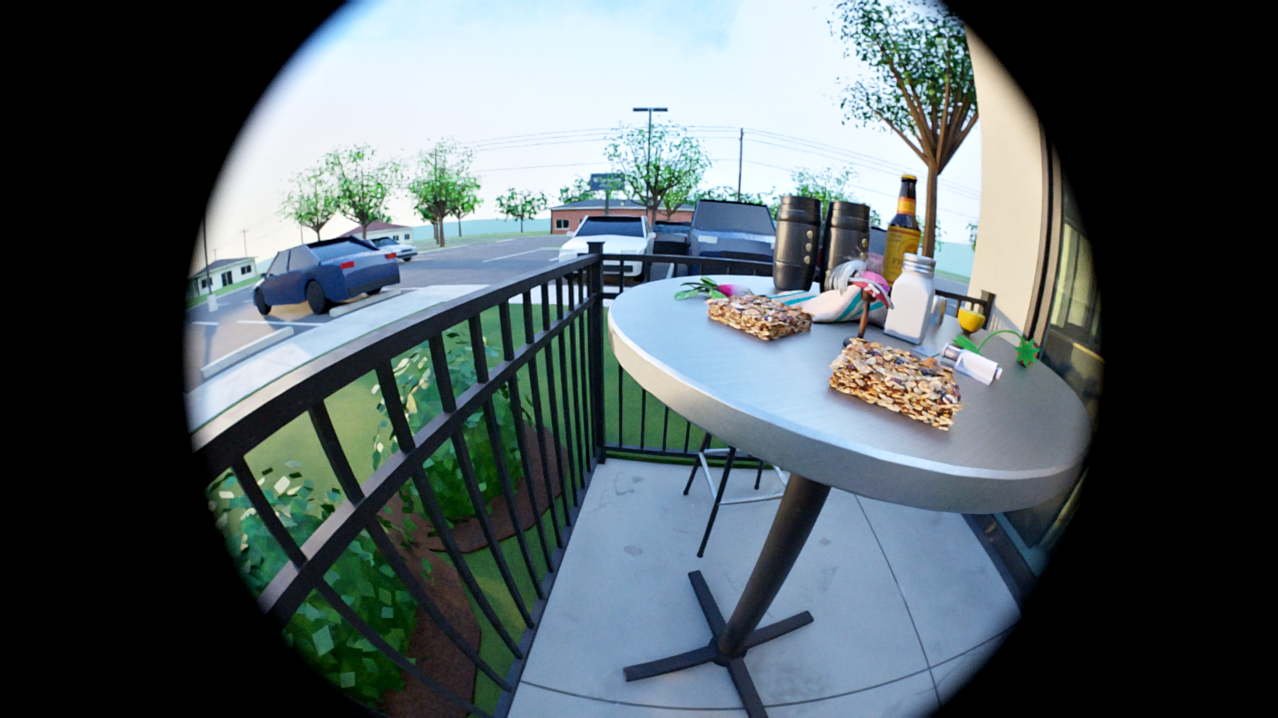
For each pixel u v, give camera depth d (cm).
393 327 34.8
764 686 65.0
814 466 15.6
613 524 129.8
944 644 58.5
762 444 17.5
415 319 38.1
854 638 74.0
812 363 23.8
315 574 18.6
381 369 32.4
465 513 120.3
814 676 64.9
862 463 14.0
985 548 89.4
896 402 16.8
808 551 113.1
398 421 35.1
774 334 29.0
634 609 93.6
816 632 79.7
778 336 29.5
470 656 43.6
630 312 35.8
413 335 36.2
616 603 95.5
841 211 44.8
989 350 29.7
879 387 17.4
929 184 280.5
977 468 11.1
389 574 59.8
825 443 15.0
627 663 75.0
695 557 114.6
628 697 64.3
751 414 17.5
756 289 53.6
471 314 49.1
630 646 80.6
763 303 34.4
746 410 17.8
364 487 29.6
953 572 85.4
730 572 107.4
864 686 56.5
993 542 89.1
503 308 62.5
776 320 28.4
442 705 48.9
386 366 33.0
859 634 74.9
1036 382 20.4
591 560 112.1
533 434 179.6
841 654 69.8
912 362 20.0
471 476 52.2
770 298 41.1
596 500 142.4
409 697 47.2
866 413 16.8
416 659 59.8
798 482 47.9
